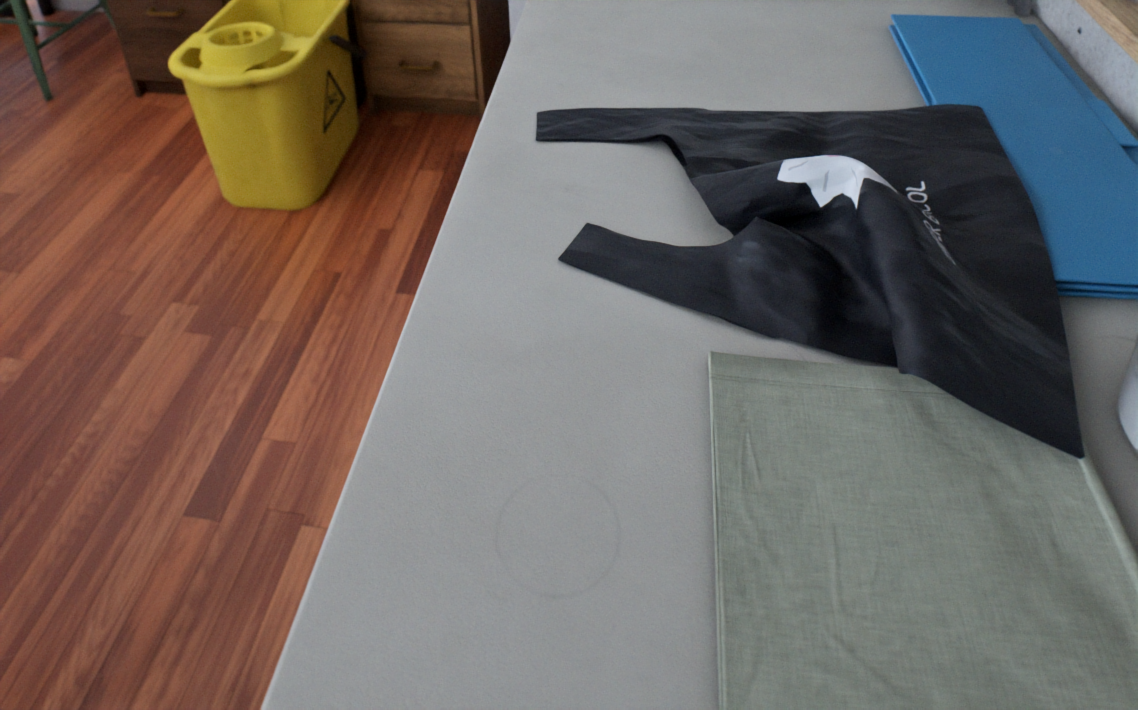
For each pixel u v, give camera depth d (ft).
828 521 1.342
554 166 2.291
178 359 5.263
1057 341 1.626
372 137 7.515
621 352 1.704
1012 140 2.225
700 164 2.186
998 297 1.718
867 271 1.806
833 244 1.937
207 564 4.064
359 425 4.802
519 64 2.809
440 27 7.257
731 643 1.176
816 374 1.610
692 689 1.143
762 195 1.966
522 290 1.873
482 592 1.276
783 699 1.110
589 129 2.433
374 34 7.387
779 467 1.434
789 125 2.383
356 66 7.858
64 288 5.852
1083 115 2.318
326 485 4.457
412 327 1.781
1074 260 1.807
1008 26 2.819
